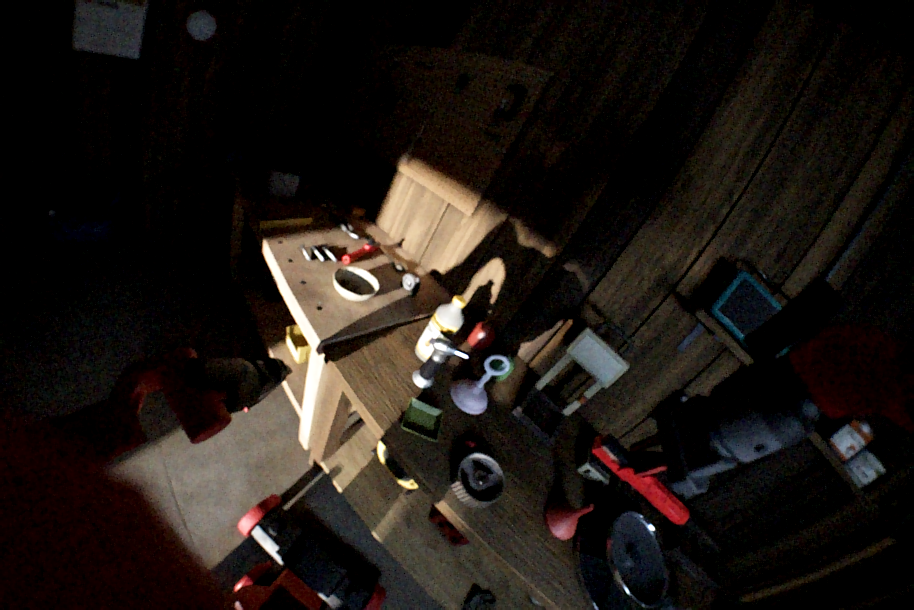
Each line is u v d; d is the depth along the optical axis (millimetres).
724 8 314
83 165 765
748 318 421
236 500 730
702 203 531
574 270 802
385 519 838
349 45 1297
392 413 545
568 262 810
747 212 454
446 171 1002
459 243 1050
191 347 1092
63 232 721
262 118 1585
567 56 650
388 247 1179
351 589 563
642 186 628
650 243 646
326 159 1573
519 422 692
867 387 56
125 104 791
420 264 1192
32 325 504
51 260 726
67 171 694
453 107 927
